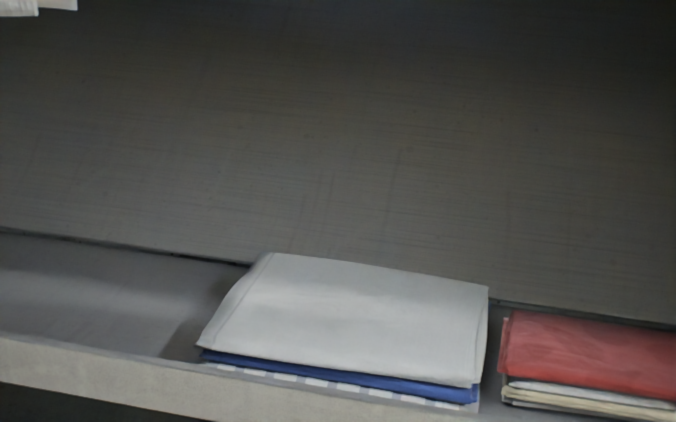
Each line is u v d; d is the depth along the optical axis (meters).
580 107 1.041
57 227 1.019
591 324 0.808
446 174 1.006
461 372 0.708
